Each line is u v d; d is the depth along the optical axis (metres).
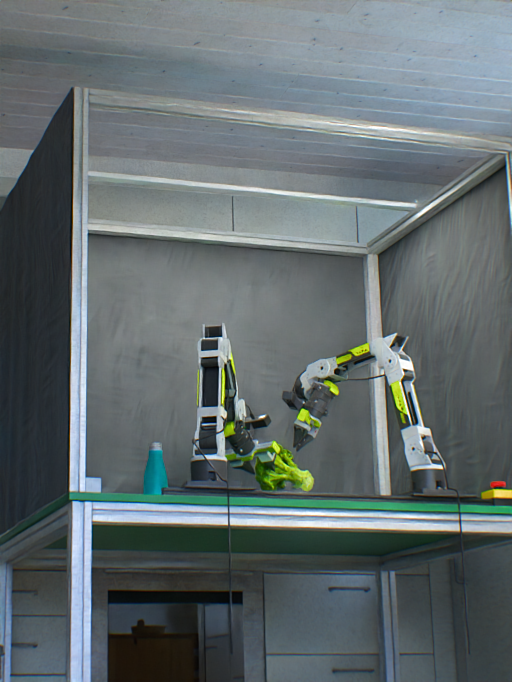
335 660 4.880
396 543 4.513
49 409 3.816
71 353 3.667
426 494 3.850
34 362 4.061
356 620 4.940
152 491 4.270
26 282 4.247
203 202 5.529
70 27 4.777
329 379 4.289
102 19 4.727
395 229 4.999
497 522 3.917
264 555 4.716
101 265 4.906
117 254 4.939
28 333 4.167
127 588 4.769
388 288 5.105
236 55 4.995
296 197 4.732
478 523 3.898
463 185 4.535
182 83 5.206
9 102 5.341
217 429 3.806
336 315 5.128
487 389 4.376
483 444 4.367
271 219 5.582
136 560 4.593
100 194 5.428
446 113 5.497
